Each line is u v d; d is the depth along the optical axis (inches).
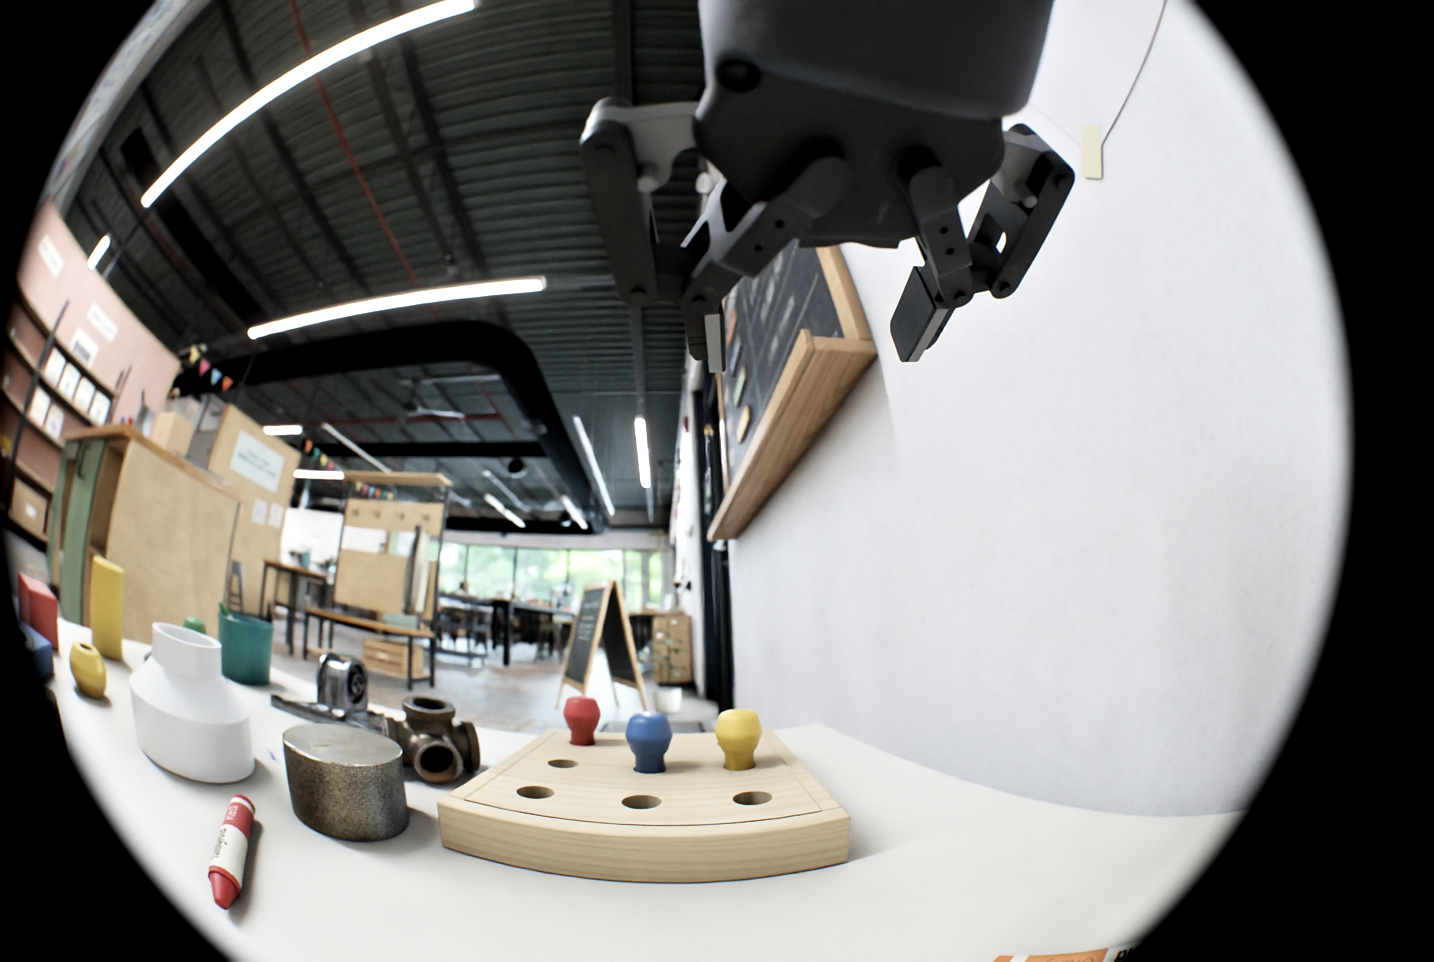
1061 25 3.72
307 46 42.00
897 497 18.67
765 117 2.80
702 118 2.92
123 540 15.82
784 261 33.80
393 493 433.01
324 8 39.96
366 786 4.81
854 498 23.58
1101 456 7.16
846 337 22.00
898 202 3.47
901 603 17.52
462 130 97.65
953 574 13.81
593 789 7.55
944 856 4.00
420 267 147.29
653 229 4.77
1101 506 7.07
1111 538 6.59
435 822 5.95
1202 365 3.64
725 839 5.35
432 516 125.29
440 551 120.45
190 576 27.06
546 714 90.43
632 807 7.17
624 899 4.33
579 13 68.62
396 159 85.88
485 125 97.89
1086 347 7.50
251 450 133.99
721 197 4.39
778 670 37.35
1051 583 8.66
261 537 137.08
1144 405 5.62
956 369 13.92
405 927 2.15
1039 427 9.66
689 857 5.19
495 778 7.40
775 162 3.22
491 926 2.92
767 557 43.96
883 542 19.84
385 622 239.21
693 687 139.66
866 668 20.13
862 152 3.01
